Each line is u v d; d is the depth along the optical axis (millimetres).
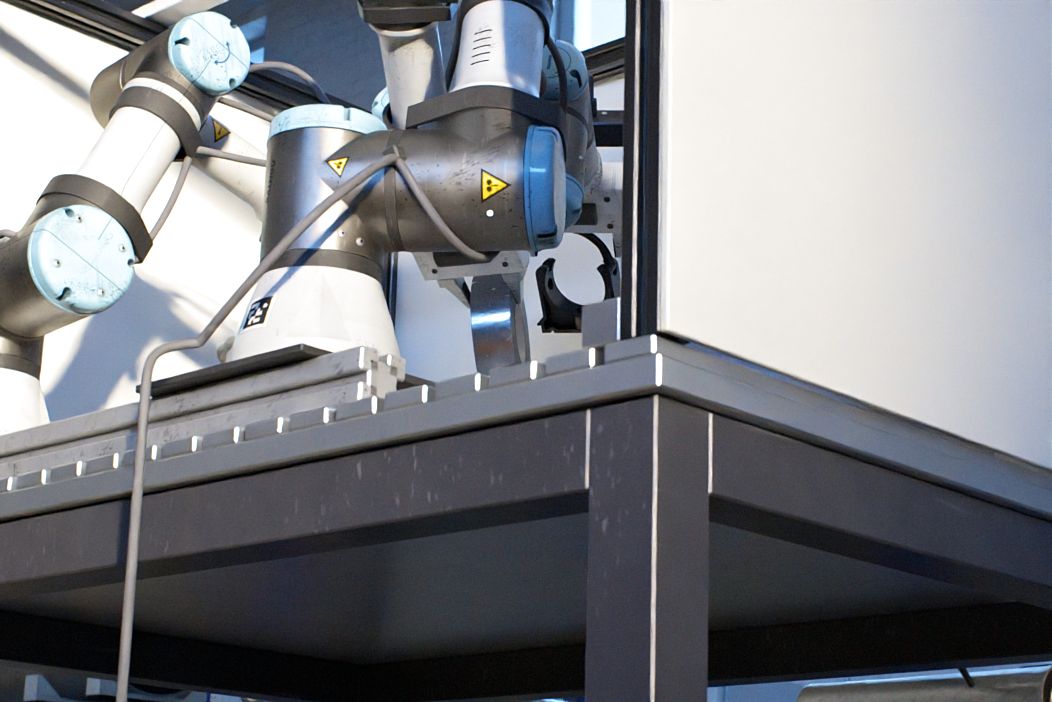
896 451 1277
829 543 1276
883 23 1341
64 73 2238
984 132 1422
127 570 1311
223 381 1392
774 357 1182
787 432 1201
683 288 1126
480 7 1534
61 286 1617
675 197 1134
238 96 2427
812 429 1210
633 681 1085
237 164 1905
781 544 1549
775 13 1243
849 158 1280
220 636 2144
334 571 1721
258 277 1344
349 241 1433
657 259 1126
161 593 1867
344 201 1437
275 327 1396
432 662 2265
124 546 1425
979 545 1356
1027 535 1408
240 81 1780
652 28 1167
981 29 1445
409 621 1997
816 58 1270
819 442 1223
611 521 1120
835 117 1276
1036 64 1502
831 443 1226
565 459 1154
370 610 1933
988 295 1388
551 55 1755
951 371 1333
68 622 2056
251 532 1332
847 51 1300
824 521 1222
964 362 1348
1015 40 1482
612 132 1903
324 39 10339
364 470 1269
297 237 1343
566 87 1669
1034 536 1416
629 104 1167
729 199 1174
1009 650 1779
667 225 1126
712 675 1996
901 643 1856
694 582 1117
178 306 2306
